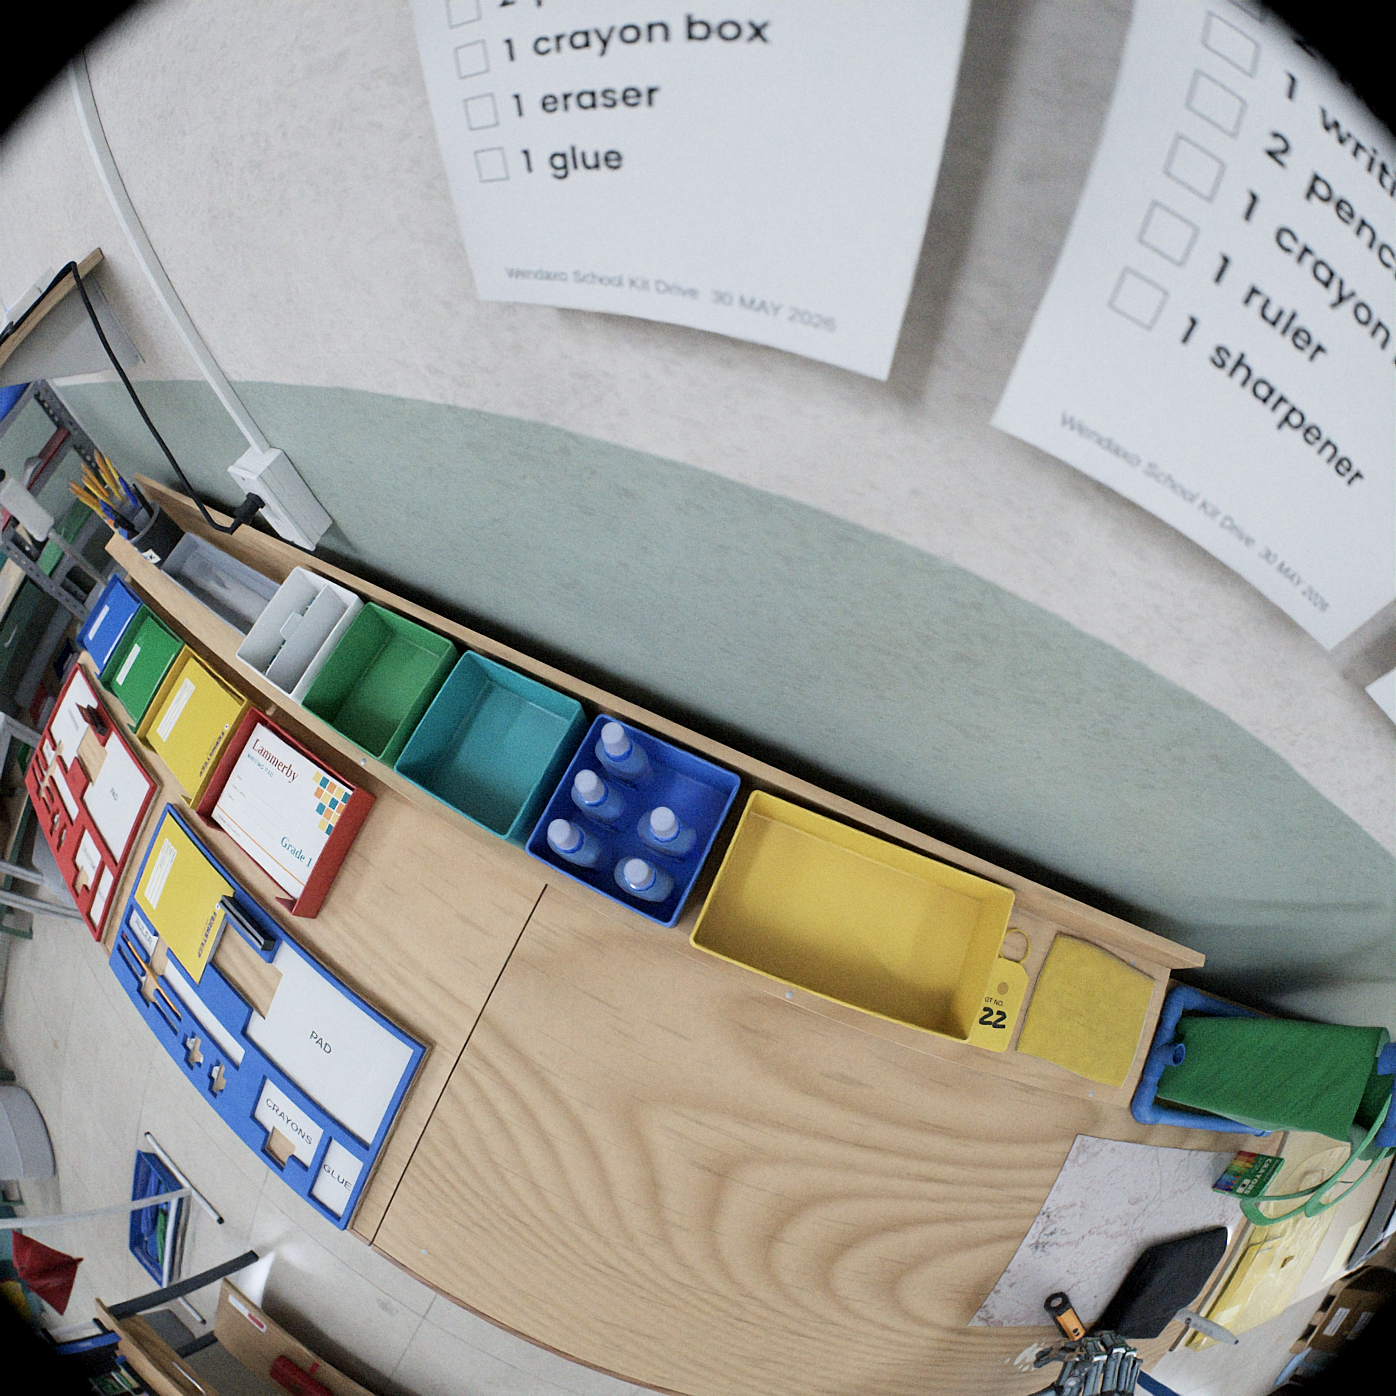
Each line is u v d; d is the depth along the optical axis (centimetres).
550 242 13.1
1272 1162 27.8
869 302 11.6
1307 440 6.9
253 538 55.7
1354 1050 17.2
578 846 38.3
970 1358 29.8
